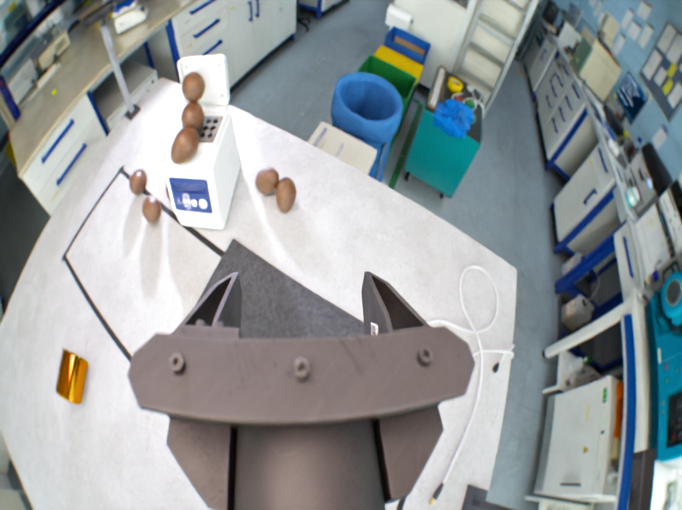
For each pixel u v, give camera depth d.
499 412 0.531
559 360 1.348
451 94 1.659
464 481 0.456
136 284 0.529
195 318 0.110
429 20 2.025
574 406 1.058
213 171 0.525
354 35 2.980
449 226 0.746
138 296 0.519
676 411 0.366
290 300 0.583
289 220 0.674
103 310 0.479
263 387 0.063
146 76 1.227
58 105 0.733
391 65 1.707
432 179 1.833
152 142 0.724
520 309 1.673
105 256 0.537
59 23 1.082
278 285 0.593
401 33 2.064
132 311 0.500
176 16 1.211
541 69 3.006
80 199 0.587
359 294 0.618
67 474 0.275
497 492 1.118
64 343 0.408
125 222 0.590
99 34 1.051
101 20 0.474
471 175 2.173
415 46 2.078
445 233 0.733
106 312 0.480
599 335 1.587
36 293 0.423
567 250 1.864
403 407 0.064
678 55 0.735
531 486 1.124
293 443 0.068
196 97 0.497
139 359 0.059
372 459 0.076
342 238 0.675
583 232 1.689
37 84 0.778
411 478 0.076
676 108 0.869
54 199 0.811
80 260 0.511
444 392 0.067
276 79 2.344
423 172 1.834
